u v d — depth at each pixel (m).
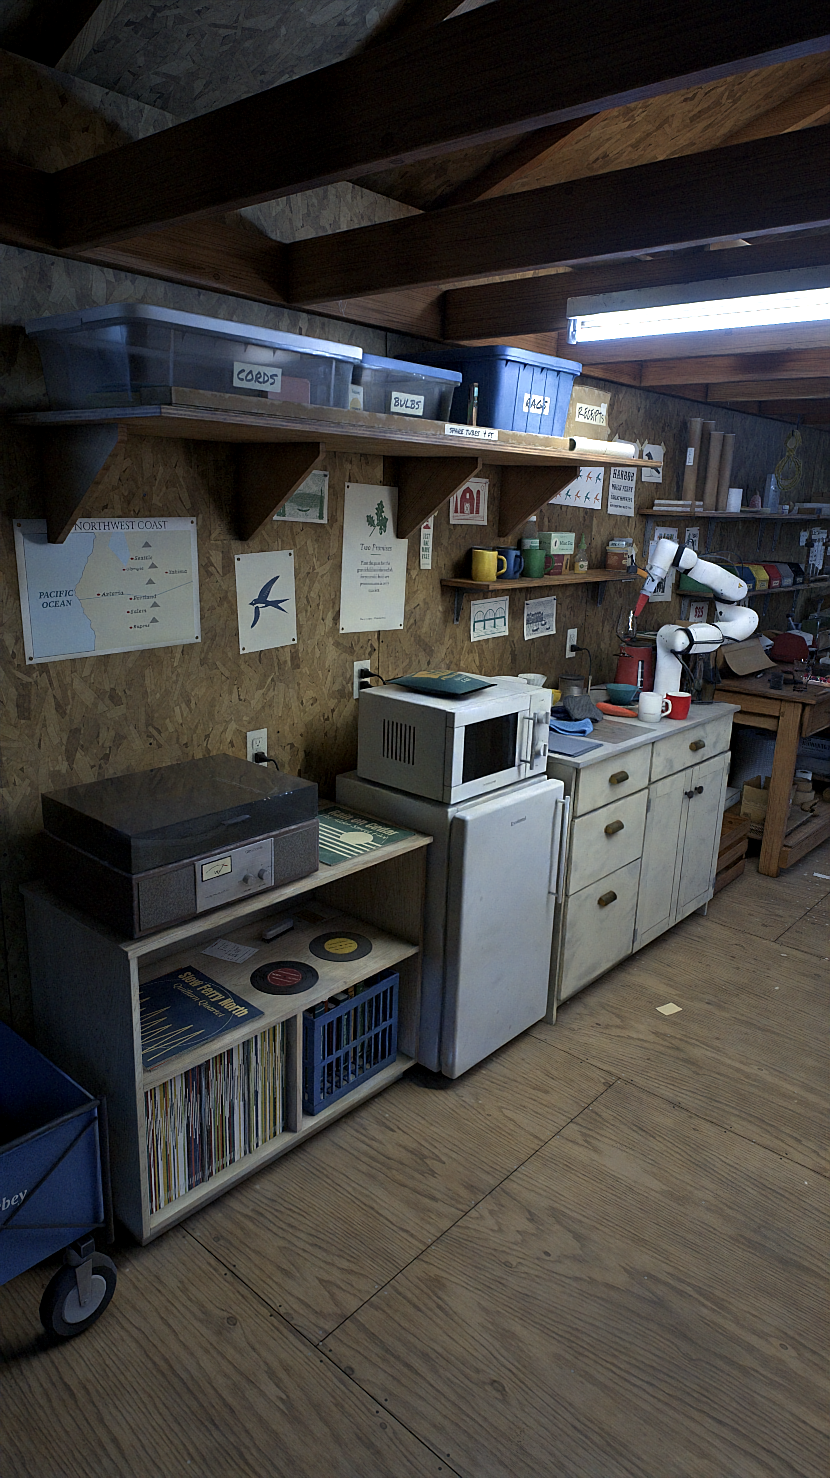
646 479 3.893
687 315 2.256
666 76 1.010
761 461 4.765
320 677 2.687
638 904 3.266
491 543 3.178
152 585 2.207
